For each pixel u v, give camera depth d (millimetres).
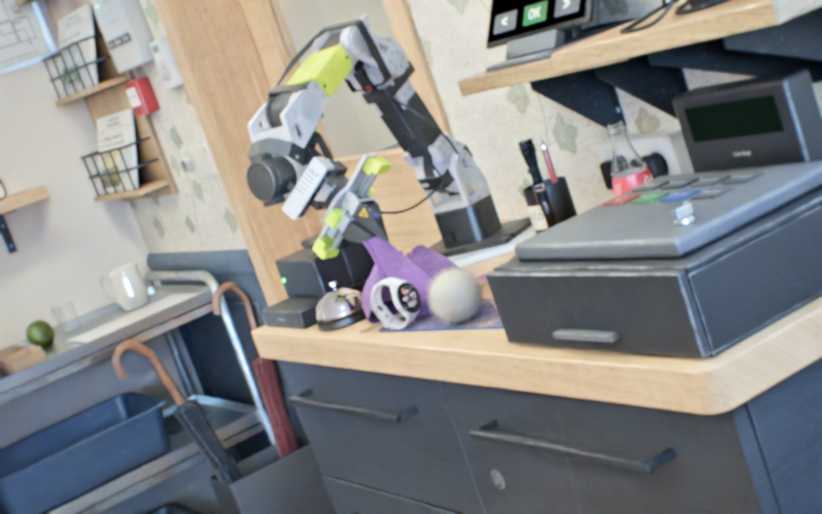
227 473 3396
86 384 3956
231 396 3934
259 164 1888
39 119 3889
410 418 1870
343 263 2077
